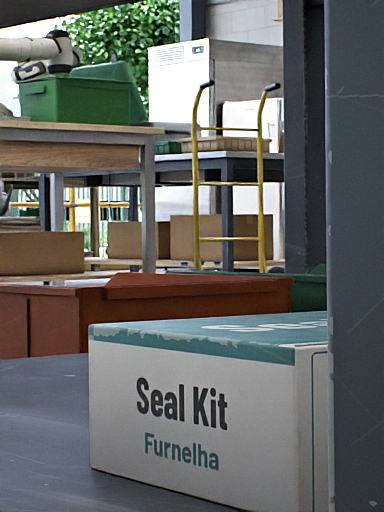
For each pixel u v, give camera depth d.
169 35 38.791
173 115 10.798
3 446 0.467
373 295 0.211
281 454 0.344
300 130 1.690
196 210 6.316
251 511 0.355
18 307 1.099
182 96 10.711
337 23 0.216
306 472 0.342
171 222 8.112
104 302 1.053
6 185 10.392
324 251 1.707
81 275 5.581
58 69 5.680
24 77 5.998
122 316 1.064
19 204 10.702
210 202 10.507
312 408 0.342
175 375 0.382
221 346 0.364
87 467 0.425
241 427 0.358
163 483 0.388
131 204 9.129
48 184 8.679
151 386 0.392
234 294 1.139
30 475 0.413
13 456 0.446
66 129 5.422
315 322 0.419
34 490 0.389
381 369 0.211
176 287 1.091
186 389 0.378
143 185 5.737
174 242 8.095
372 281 0.212
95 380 0.417
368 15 0.211
